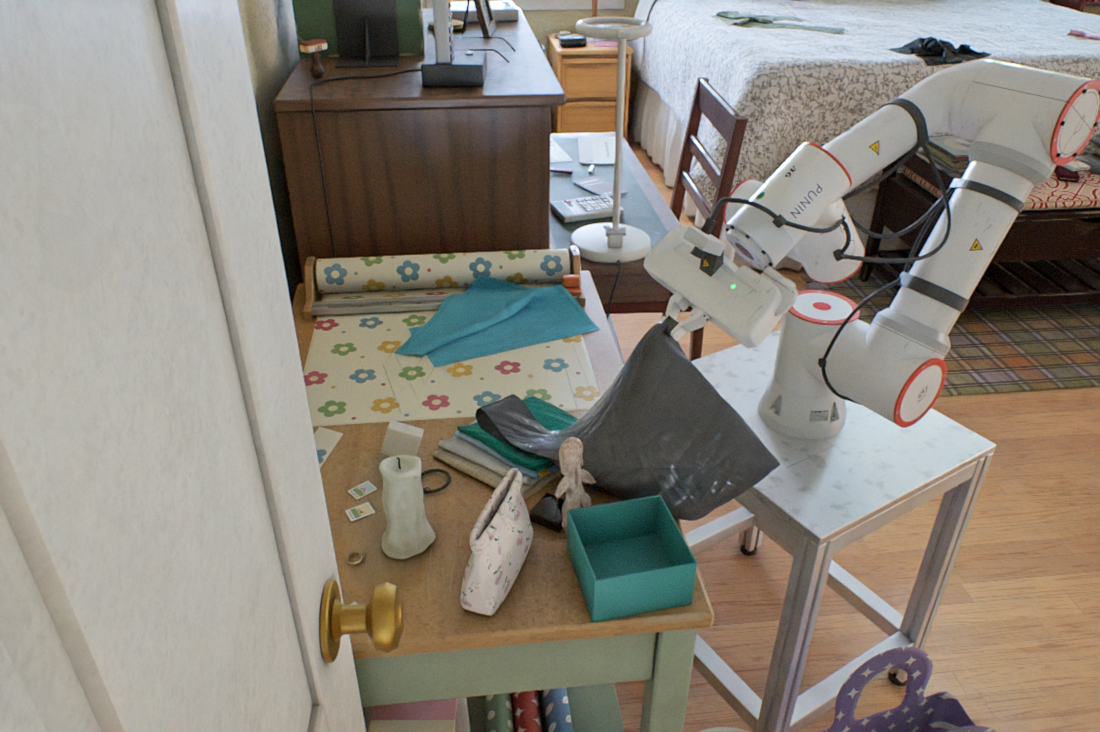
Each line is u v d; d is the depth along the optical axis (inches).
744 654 69.31
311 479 24.14
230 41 17.84
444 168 59.42
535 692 55.88
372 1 64.91
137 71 13.21
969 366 107.76
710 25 141.36
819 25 141.62
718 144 118.26
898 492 50.59
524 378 49.77
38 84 10.23
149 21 14.22
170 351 14.14
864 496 50.26
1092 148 117.08
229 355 17.91
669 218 73.74
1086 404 101.04
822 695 59.65
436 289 59.52
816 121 118.81
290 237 66.02
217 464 16.33
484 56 60.18
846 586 68.53
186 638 14.37
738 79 120.66
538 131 58.82
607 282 66.58
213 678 15.64
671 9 159.25
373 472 42.20
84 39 11.47
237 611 17.23
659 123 171.32
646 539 38.08
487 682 36.32
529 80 60.51
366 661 34.74
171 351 14.18
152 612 13.00
